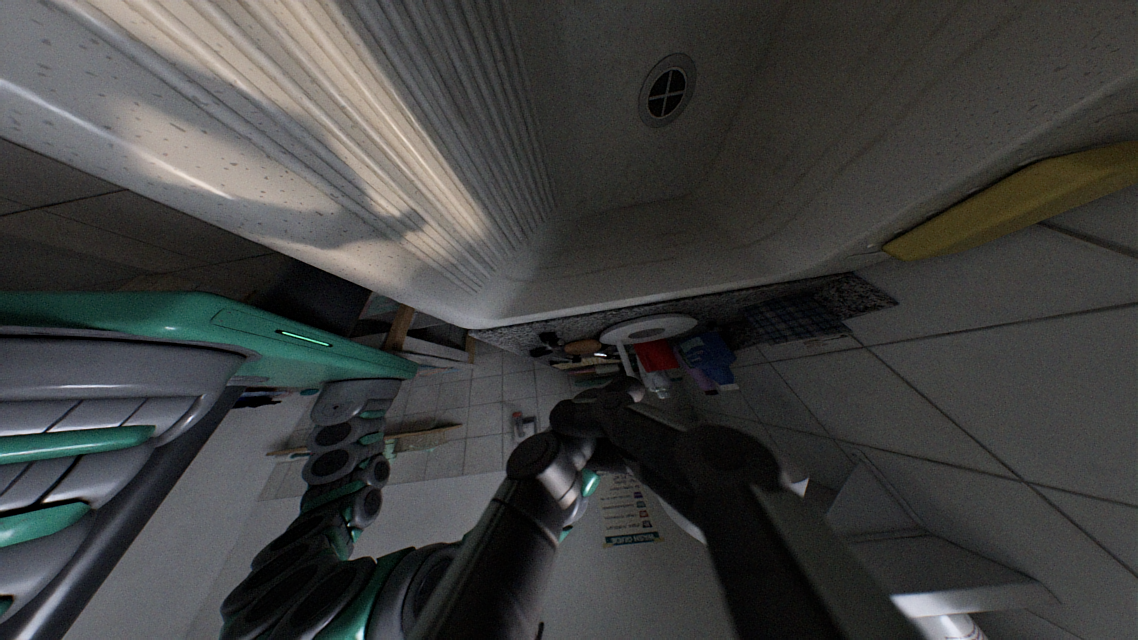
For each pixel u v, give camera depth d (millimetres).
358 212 132
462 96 158
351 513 388
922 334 246
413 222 162
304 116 105
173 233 781
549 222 342
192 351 234
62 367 179
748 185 296
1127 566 175
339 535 344
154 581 764
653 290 277
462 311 248
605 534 798
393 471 1011
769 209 277
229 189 95
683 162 337
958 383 231
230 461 979
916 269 236
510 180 232
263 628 216
